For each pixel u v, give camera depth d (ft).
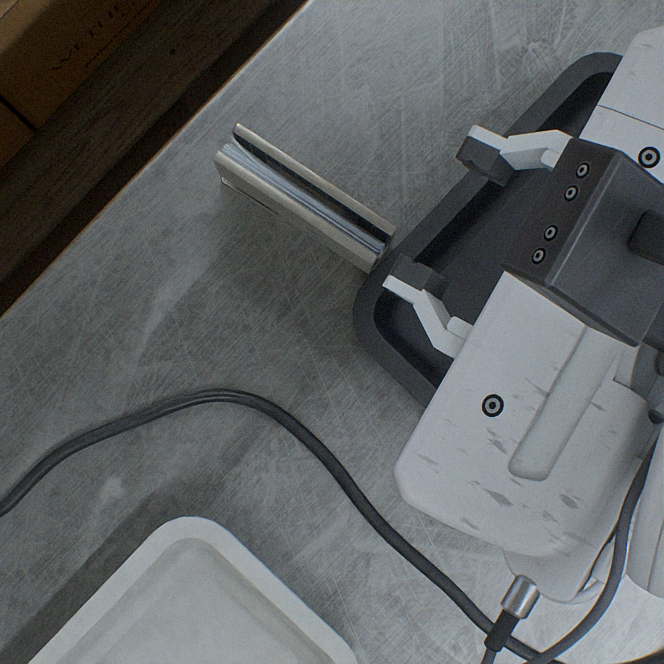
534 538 1.600
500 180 1.804
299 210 2.190
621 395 1.592
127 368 2.394
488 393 1.666
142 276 2.400
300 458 2.388
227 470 2.387
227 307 2.399
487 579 2.381
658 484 1.368
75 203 4.656
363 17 2.420
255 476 2.387
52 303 2.398
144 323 2.397
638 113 1.663
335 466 2.365
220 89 2.418
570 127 2.394
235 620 2.362
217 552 2.297
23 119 4.646
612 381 1.602
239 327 2.397
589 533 1.617
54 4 3.858
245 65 2.418
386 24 2.419
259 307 2.399
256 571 2.283
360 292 2.302
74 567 2.380
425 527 2.384
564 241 1.224
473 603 2.363
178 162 2.409
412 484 1.681
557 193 1.257
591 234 1.227
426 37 2.419
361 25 2.419
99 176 4.643
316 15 2.420
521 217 2.391
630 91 1.674
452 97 2.414
